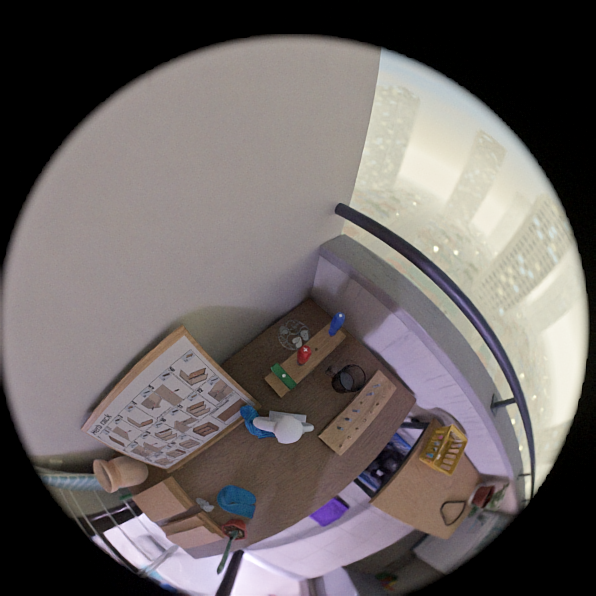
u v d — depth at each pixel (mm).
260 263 352
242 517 290
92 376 162
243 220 240
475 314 231
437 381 393
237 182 177
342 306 583
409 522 231
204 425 369
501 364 191
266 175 194
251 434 441
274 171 195
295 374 467
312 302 664
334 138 181
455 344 330
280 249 362
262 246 318
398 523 595
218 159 130
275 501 334
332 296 592
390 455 706
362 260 438
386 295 389
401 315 384
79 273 85
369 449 422
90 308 122
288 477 380
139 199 101
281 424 308
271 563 398
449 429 346
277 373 402
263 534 255
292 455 416
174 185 122
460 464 326
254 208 234
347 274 453
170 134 62
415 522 222
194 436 359
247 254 306
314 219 356
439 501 252
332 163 238
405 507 282
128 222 110
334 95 84
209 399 355
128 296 172
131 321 199
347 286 501
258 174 185
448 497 247
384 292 391
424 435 432
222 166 142
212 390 352
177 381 290
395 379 533
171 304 251
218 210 195
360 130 176
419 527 196
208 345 426
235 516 288
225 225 224
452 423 392
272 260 373
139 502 194
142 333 232
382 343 527
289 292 548
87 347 137
